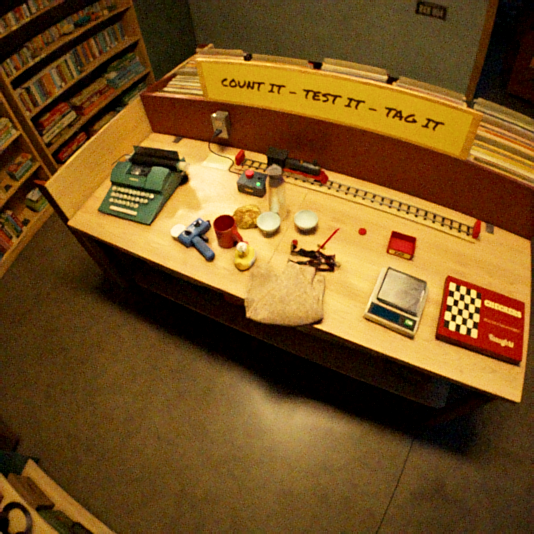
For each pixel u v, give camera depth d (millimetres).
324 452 1507
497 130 1155
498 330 914
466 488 1305
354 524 1301
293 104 1204
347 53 3121
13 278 2257
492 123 1154
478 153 1123
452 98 1254
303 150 1371
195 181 1430
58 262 2287
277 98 1212
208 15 3341
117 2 2269
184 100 1410
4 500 987
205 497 1429
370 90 1014
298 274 1067
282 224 1258
